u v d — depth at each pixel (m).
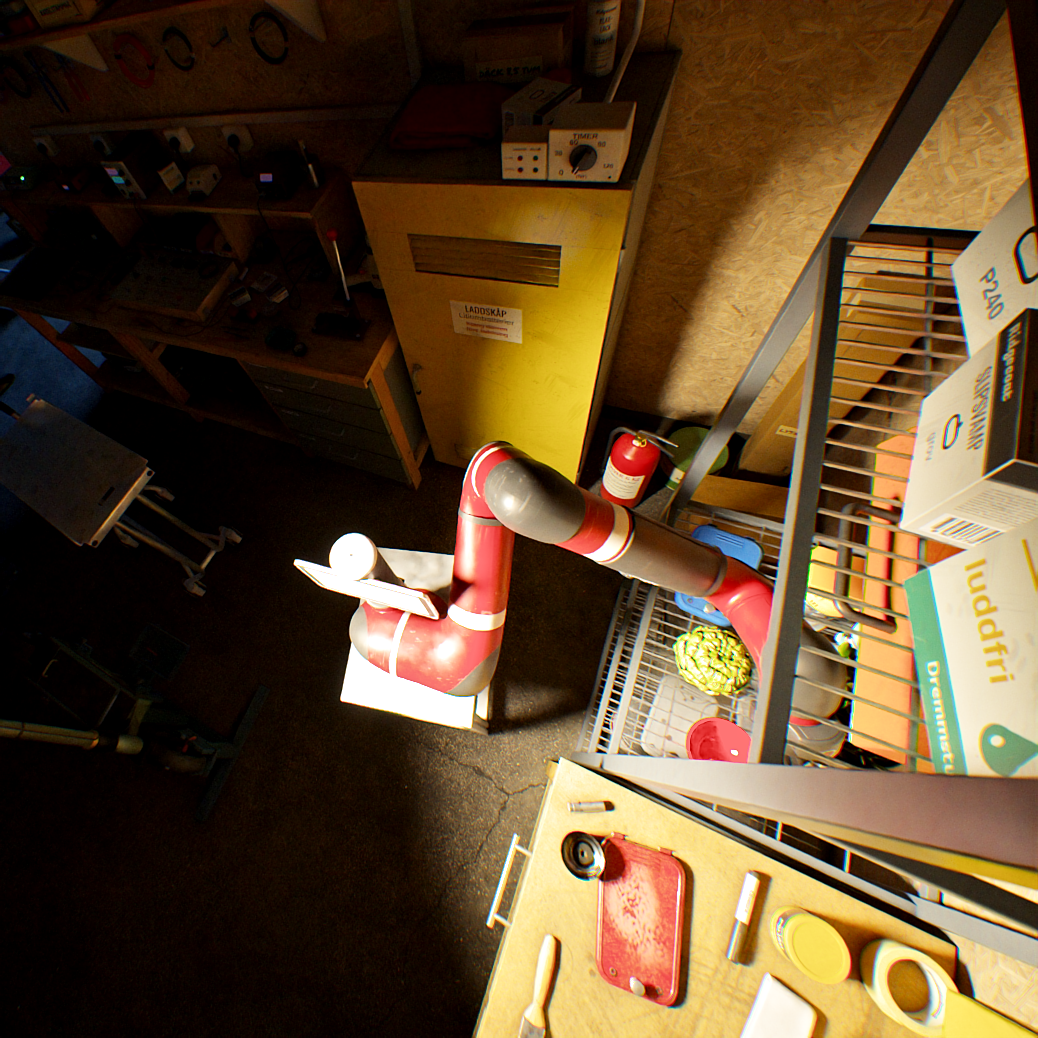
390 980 1.555
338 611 2.185
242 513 2.572
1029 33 0.282
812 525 0.431
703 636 0.983
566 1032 0.802
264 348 1.797
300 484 2.561
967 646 0.323
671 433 2.164
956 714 0.324
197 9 1.218
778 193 1.226
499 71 1.136
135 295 2.086
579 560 2.016
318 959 1.628
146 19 1.299
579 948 0.847
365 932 1.630
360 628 1.033
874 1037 0.711
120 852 1.949
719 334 1.647
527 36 1.055
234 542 2.423
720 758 0.942
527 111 0.985
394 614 1.021
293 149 1.740
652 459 1.727
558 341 1.326
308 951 1.645
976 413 0.367
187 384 2.883
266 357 1.772
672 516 1.186
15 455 1.880
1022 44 0.287
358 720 1.951
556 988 0.831
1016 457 0.311
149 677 2.060
